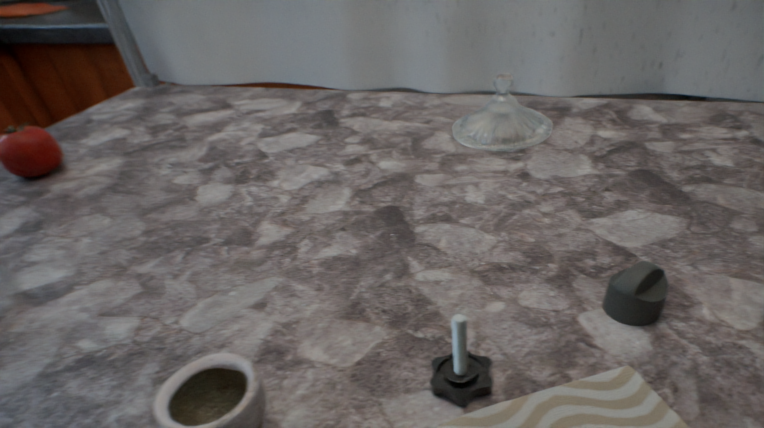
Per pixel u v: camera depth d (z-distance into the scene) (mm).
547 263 406
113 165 622
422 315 370
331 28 721
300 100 754
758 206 445
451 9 657
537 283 387
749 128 565
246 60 816
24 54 1201
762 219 429
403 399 312
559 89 678
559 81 672
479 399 308
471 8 654
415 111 684
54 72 1210
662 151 539
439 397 311
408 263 420
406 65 737
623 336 338
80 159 644
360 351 346
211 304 398
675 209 451
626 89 670
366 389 320
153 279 430
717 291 365
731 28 589
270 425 305
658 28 619
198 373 285
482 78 711
